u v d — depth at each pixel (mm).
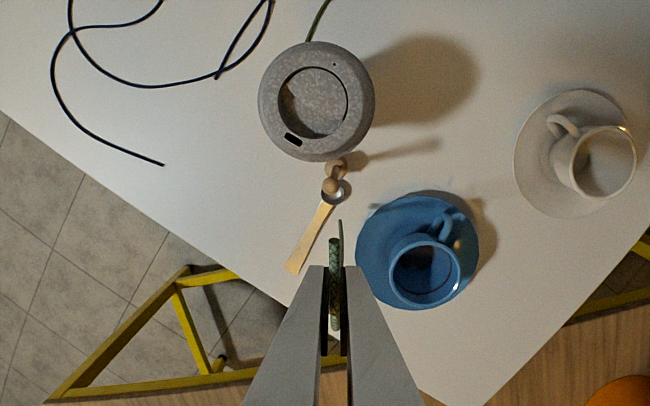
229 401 550
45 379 1369
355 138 236
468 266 359
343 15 323
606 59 317
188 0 326
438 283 339
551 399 520
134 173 369
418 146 347
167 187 371
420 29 322
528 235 362
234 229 378
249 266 387
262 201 369
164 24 332
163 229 1172
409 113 340
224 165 362
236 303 1221
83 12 333
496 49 322
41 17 335
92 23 335
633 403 465
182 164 364
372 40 327
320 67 222
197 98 348
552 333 387
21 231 1208
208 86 344
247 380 552
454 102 336
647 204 347
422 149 348
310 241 372
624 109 327
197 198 372
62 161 1136
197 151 360
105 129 360
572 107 320
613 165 304
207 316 1240
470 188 354
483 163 348
